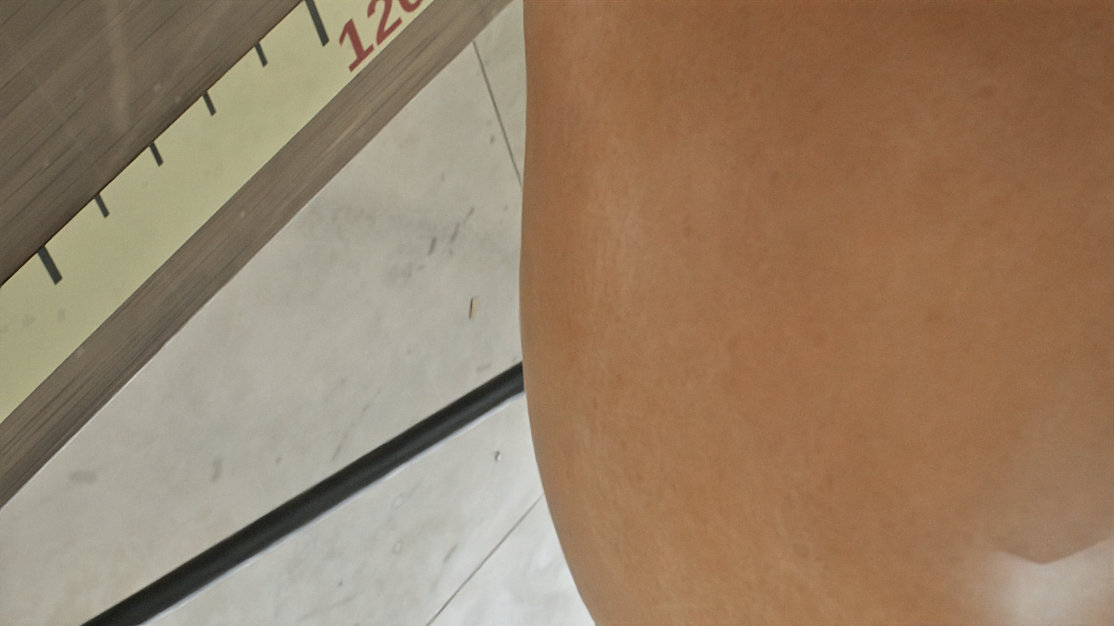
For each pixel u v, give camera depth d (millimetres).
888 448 107
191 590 1314
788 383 110
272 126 334
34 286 310
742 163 113
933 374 106
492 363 1842
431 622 1911
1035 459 104
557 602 2045
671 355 115
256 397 1645
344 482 1390
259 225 340
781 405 110
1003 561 106
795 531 110
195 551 1656
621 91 121
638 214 117
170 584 1307
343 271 1665
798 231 110
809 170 110
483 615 1965
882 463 107
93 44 303
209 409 1612
